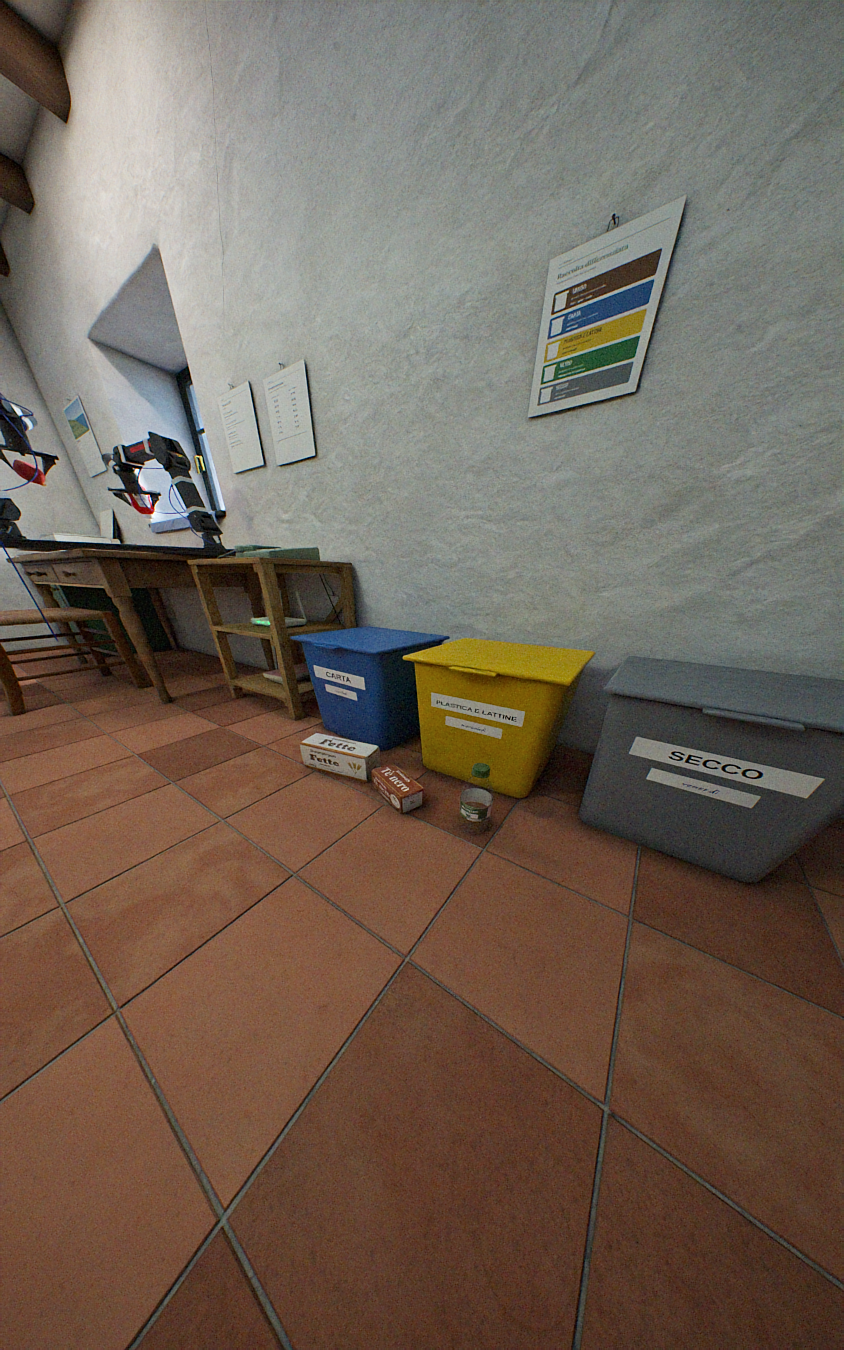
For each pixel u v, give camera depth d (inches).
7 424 39.66
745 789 20.05
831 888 22.63
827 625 25.07
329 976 17.31
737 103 18.61
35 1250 10.20
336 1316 9.34
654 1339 9.10
